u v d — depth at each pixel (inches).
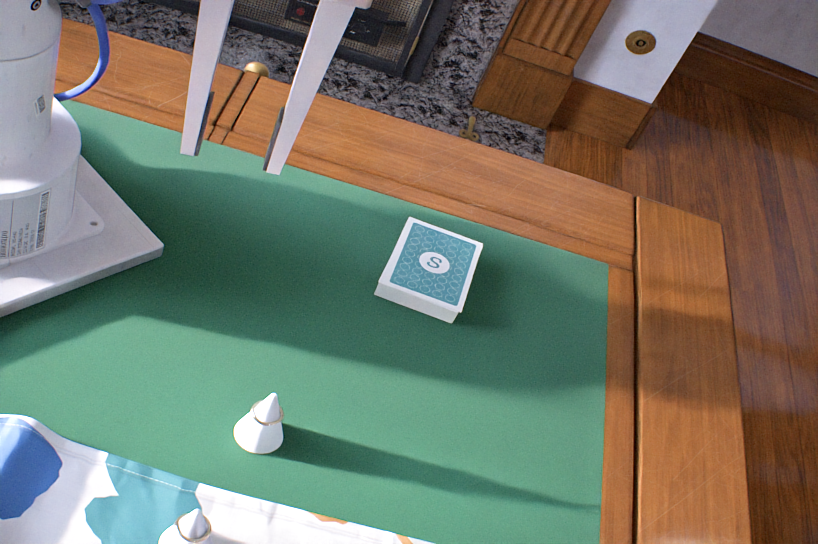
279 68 88.15
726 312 35.27
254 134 34.52
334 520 24.74
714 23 106.00
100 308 27.24
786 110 111.91
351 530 24.68
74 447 23.93
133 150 32.12
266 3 87.88
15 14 21.34
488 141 89.53
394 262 31.06
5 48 21.97
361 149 35.62
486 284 32.58
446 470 26.90
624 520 27.40
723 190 96.12
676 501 28.42
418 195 34.74
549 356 31.11
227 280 29.39
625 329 33.03
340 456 26.21
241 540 23.57
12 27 21.58
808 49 106.42
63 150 26.20
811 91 109.51
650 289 34.89
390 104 89.13
